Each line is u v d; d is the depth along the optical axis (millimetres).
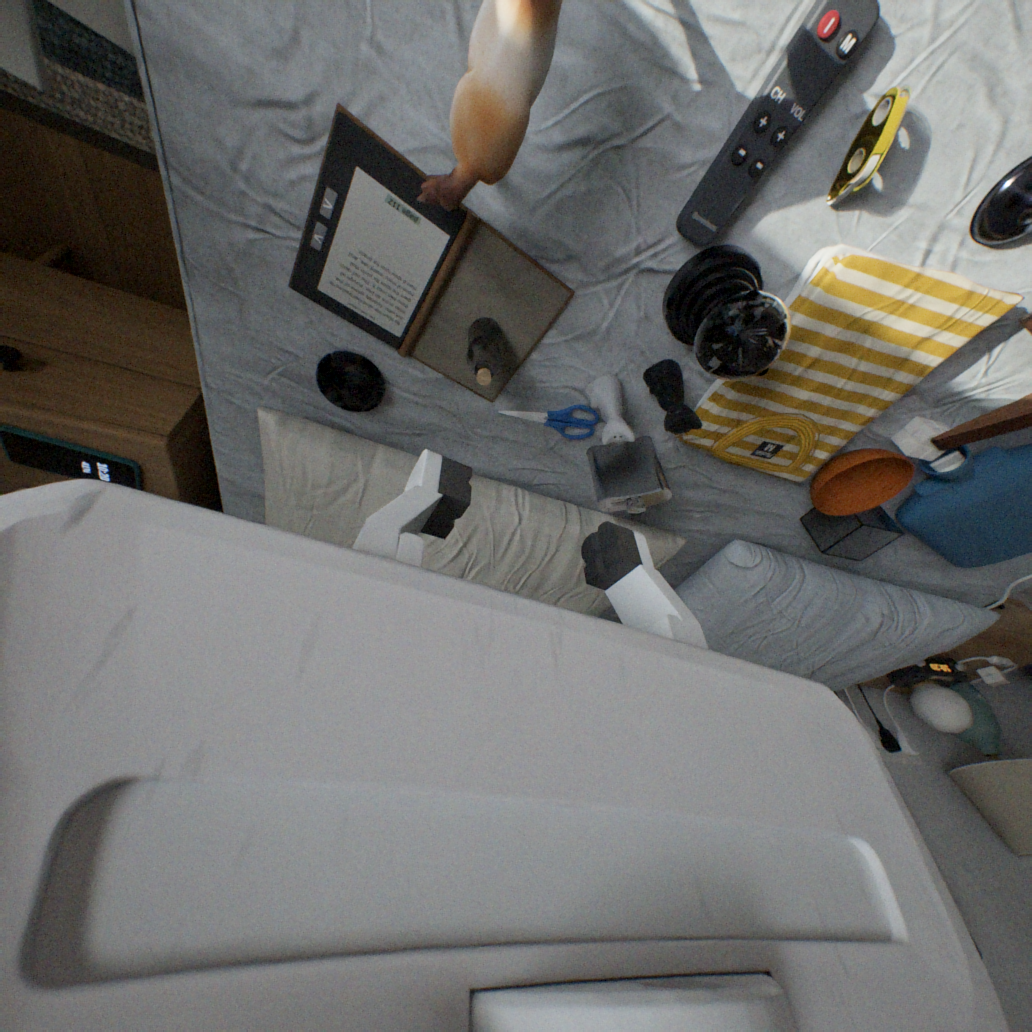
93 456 684
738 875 85
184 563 66
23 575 57
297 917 53
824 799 105
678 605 136
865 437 653
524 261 465
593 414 605
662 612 136
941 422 631
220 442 647
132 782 53
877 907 97
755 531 810
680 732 95
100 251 969
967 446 673
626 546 143
